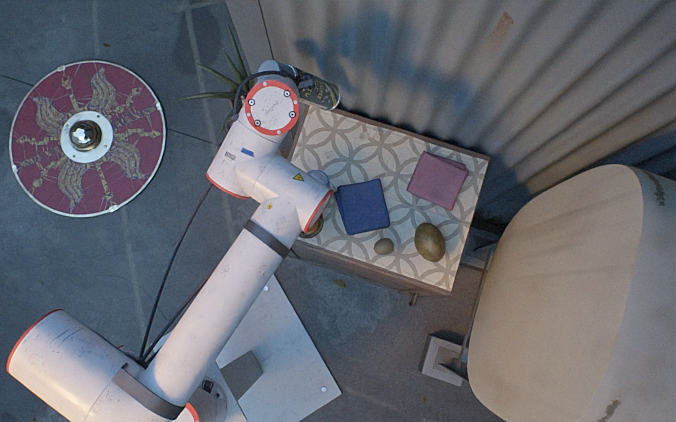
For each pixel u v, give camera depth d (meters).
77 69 2.269
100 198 2.182
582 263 0.913
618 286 0.777
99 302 2.130
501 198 1.846
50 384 0.751
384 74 1.161
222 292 0.793
